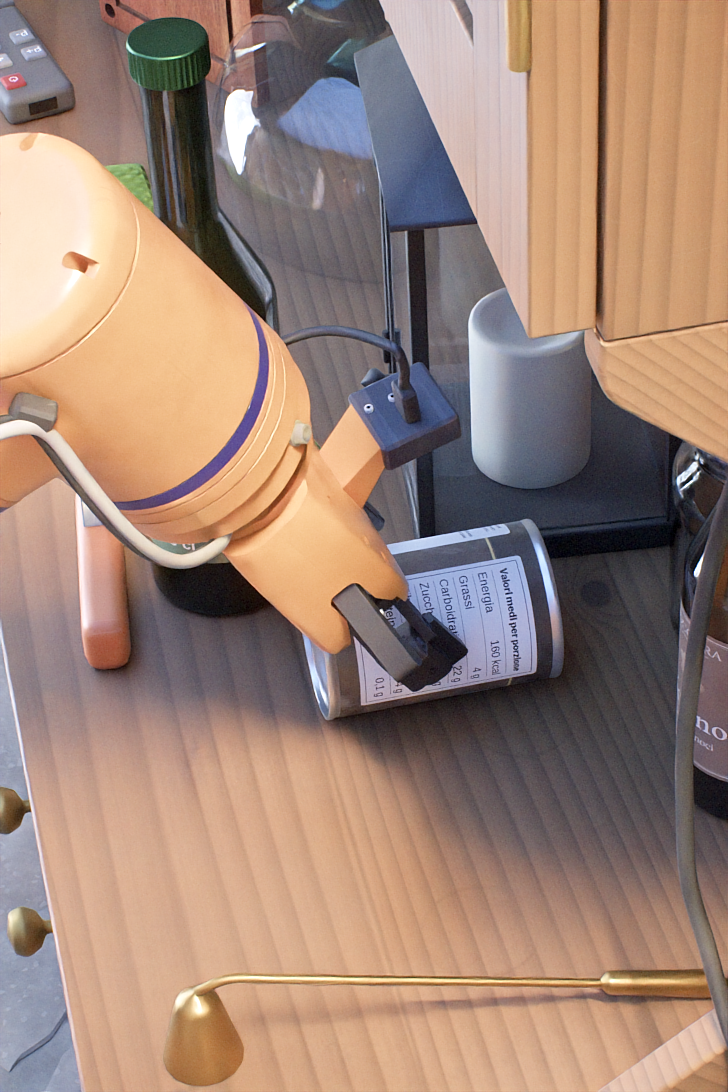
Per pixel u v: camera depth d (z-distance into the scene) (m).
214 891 1.231
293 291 1.565
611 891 1.221
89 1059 1.164
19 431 0.999
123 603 1.337
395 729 1.302
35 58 1.726
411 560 1.278
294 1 1.803
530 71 0.732
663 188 0.761
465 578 1.271
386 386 1.192
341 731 1.302
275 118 1.700
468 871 1.233
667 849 1.238
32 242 0.994
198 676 1.334
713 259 0.781
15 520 1.426
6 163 1.015
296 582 1.156
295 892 1.228
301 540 1.142
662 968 1.187
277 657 1.342
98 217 0.989
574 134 0.747
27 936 1.670
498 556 1.278
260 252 1.595
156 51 1.185
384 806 1.265
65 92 1.704
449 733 1.298
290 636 1.352
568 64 0.733
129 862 1.246
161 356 1.024
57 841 1.257
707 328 0.797
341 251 1.592
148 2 1.743
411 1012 1.175
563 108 0.741
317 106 1.708
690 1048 1.023
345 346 1.525
